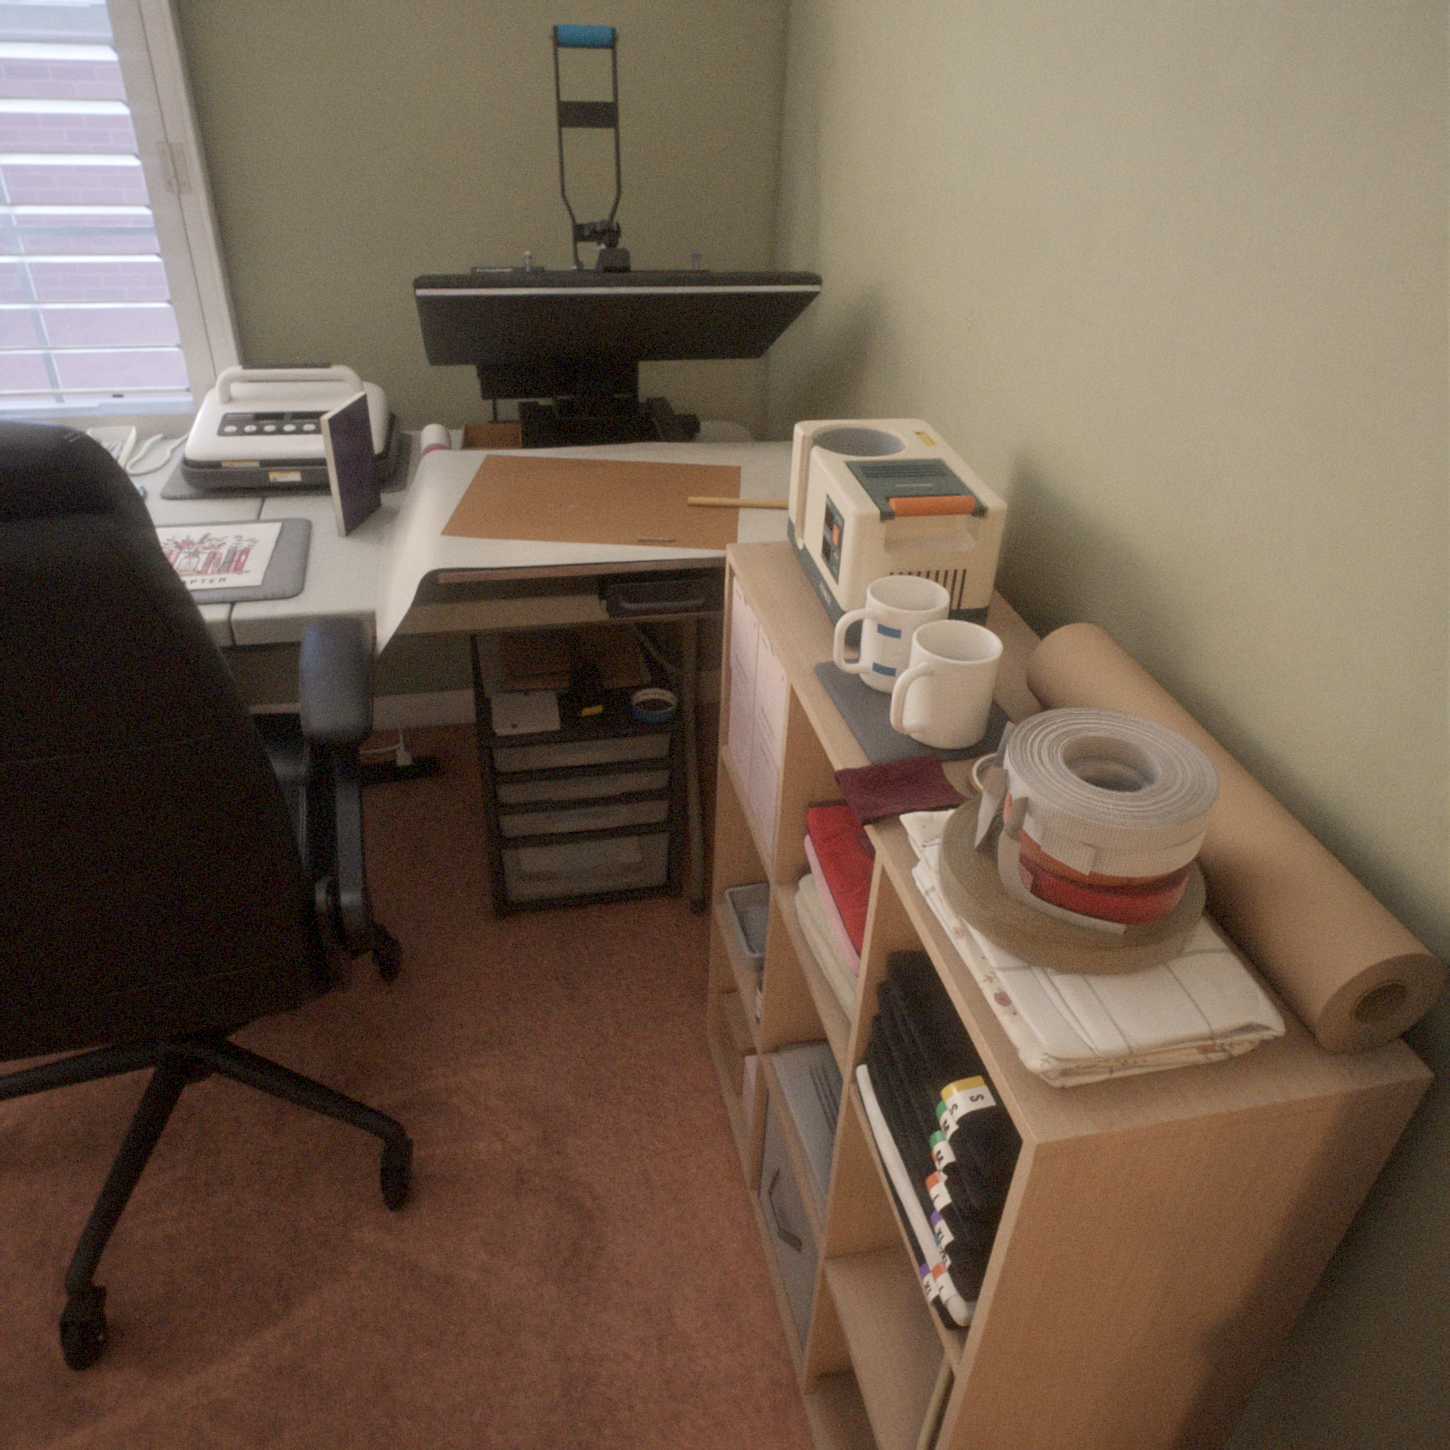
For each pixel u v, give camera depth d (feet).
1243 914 2.729
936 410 5.219
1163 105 3.397
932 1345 3.993
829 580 4.127
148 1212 5.417
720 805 5.484
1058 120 3.978
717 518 5.426
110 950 3.995
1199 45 3.214
